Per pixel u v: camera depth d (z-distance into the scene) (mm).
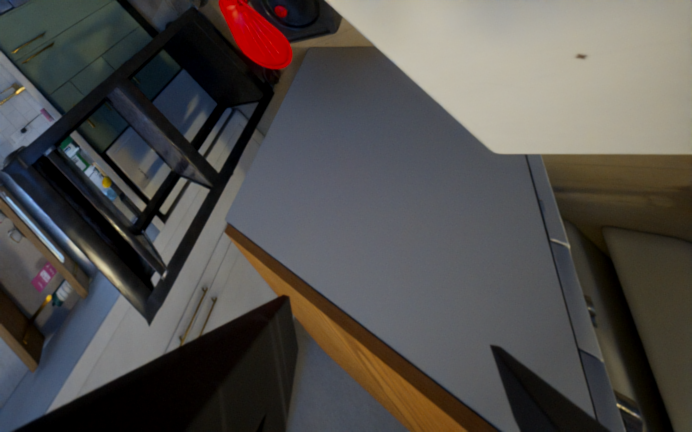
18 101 1873
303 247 547
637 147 93
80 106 881
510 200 458
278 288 640
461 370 346
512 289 380
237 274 1502
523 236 417
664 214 715
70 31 1734
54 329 1469
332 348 670
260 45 763
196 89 1940
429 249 455
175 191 1566
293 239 568
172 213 1495
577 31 85
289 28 946
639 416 392
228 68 1348
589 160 750
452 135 588
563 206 877
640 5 74
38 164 1064
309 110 855
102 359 1134
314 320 574
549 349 330
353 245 510
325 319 477
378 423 1134
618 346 685
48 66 1579
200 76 1626
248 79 1276
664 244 732
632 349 703
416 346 379
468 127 129
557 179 837
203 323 1331
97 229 1024
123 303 1238
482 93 115
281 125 859
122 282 738
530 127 111
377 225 518
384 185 570
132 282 748
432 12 108
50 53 1618
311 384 1392
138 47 1894
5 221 1579
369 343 401
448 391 340
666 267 705
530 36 93
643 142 91
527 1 88
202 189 1631
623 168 711
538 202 465
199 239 1500
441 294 408
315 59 1070
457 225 463
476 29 102
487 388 328
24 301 1469
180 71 1979
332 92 873
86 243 739
